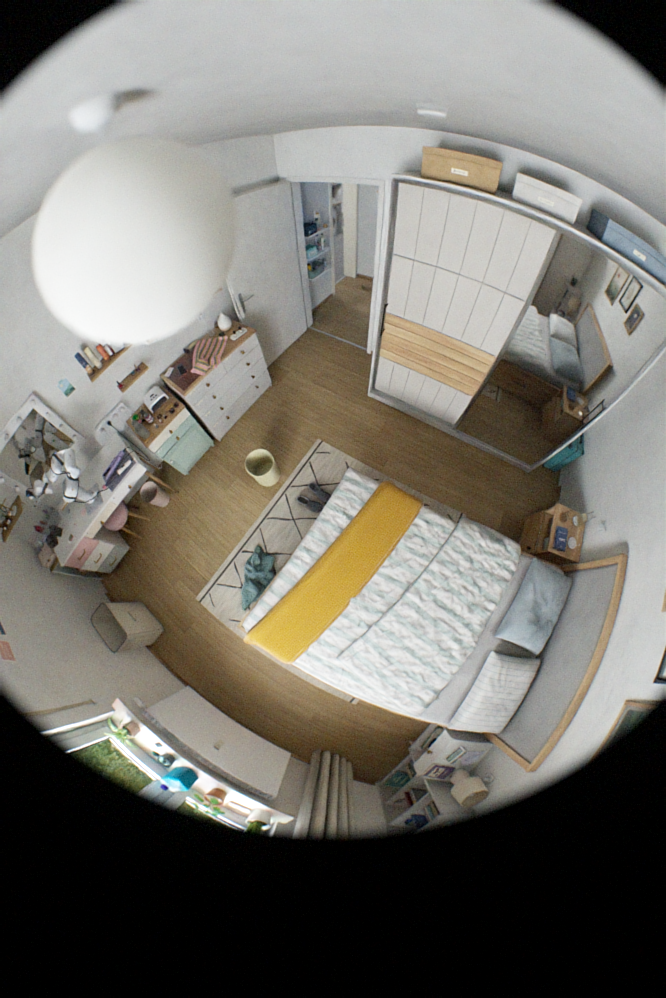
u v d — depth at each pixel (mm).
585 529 1333
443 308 1679
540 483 2128
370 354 3277
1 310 643
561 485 2025
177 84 186
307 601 1241
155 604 1503
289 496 2219
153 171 202
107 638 917
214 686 1094
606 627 528
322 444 2534
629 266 679
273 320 2877
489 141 1014
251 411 2792
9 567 596
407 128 1219
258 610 1203
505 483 2181
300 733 857
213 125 671
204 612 1534
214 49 113
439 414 2496
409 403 2644
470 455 2398
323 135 1523
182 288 324
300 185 2343
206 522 2047
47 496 1209
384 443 2528
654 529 644
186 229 270
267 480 2158
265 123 924
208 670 1189
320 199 2733
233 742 583
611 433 1512
